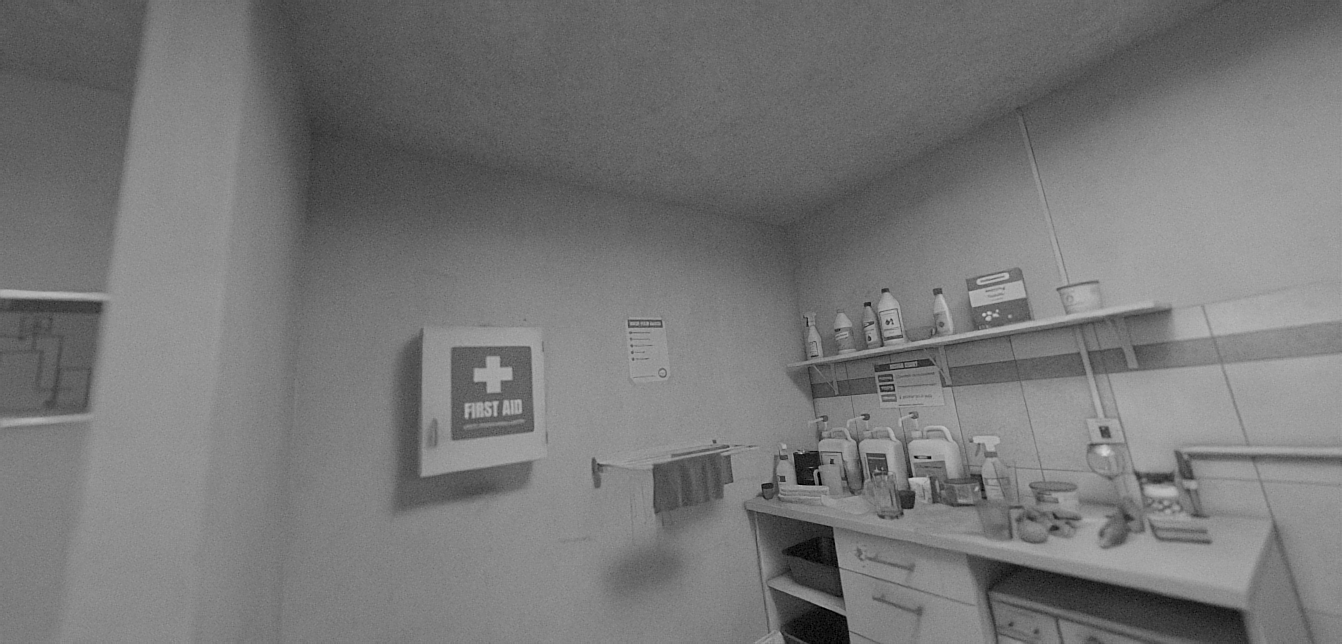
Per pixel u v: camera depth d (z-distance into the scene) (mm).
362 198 1514
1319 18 1178
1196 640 1007
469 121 1502
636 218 2122
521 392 1517
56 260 1117
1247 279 1267
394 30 1135
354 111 1403
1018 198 1730
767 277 2536
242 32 787
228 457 745
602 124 1586
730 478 1854
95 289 1142
